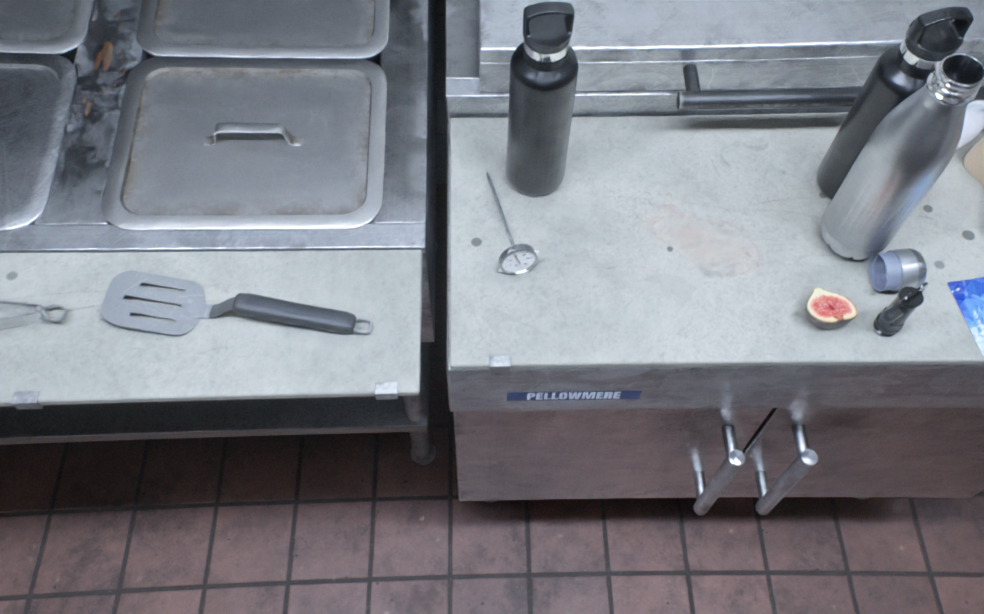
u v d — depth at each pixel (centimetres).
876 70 99.2
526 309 107.0
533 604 178.2
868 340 106.0
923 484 154.0
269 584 179.3
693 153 118.4
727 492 157.0
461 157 117.5
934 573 183.0
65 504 186.3
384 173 116.0
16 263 108.7
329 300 107.1
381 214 113.0
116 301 104.8
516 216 113.3
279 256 109.9
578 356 104.3
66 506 186.1
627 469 145.6
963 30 93.8
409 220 112.7
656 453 139.4
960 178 117.0
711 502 140.4
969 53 115.0
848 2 115.8
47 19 126.6
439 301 209.5
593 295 108.1
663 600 179.1
